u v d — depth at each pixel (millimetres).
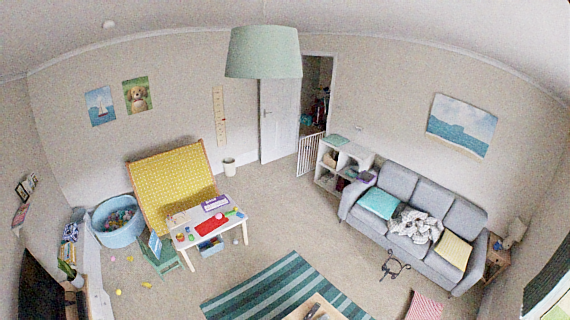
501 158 1286
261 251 2154
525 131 959
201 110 2823
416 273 1777
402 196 2203
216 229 1833
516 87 926
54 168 1578
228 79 2875
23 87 836
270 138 3638
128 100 2036
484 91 1278
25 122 954
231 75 710
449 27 879
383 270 1854
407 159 2326
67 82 1381
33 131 1145
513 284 760
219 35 2452
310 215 2676
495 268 1315
